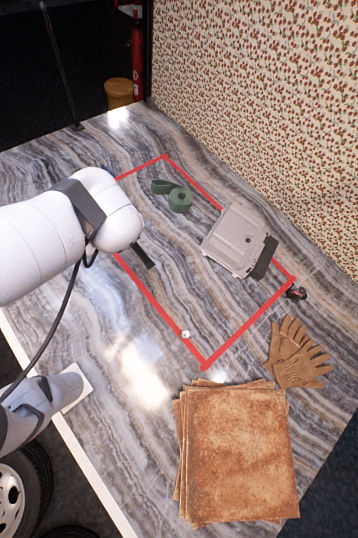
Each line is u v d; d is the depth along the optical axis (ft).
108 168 3.198
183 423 2.007
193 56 2.964
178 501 1.880
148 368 2.307
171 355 2.386
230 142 3.368
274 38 2.153
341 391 2.422
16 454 3.648
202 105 3.352
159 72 3.609
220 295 2.730
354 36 1.727
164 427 2.104
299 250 3.152
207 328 2.549
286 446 1.964
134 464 1.956
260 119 2.784
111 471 1.915
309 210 2.998
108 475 1.901
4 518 3.345
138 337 2.422
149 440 2.046
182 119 3.862
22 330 2.306
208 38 2.659
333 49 1.871
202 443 1.907
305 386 2.346
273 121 2.671
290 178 2.946
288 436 1.999
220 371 2.374
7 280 0.435
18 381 0.639
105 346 2.345
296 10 1.901
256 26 2.207
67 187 0.605
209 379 2.329
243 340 2.538
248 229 2.845
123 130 3.766
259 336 2.578
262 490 1.809
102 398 2.144
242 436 1.961
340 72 1.927
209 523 1.750
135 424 2.087
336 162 2.393
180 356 2.392
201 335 2.509
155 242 2.925
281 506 1.776
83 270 2.658
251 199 3.441
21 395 1.183
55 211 0.548
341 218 2.708
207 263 2.888
